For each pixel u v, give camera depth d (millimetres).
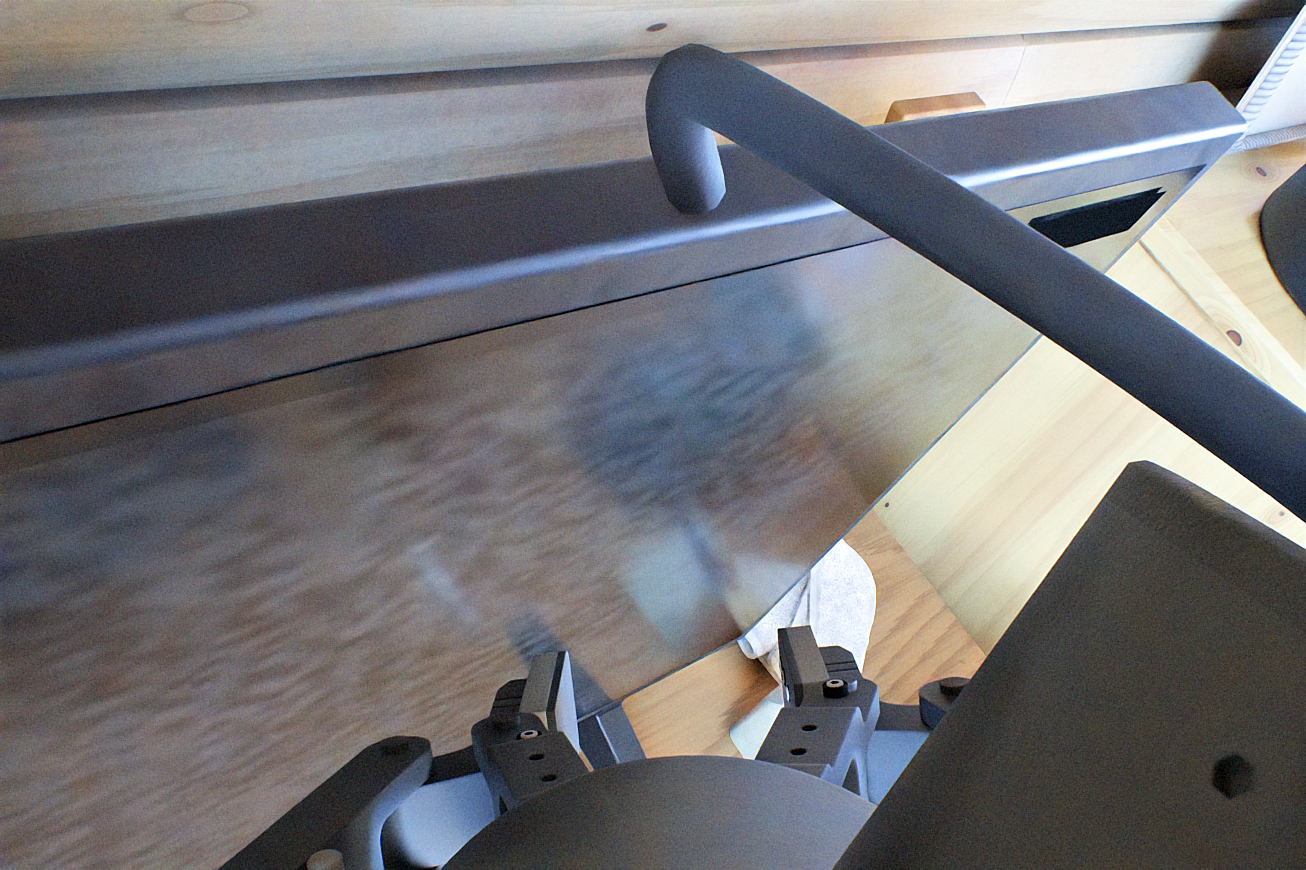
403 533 399
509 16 547
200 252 273
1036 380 1062
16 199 478
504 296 321
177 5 441
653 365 409
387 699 522
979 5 793
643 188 357
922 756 81
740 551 674
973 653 1076
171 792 461
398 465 359
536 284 325
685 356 419
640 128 689
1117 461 1032
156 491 297
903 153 98
